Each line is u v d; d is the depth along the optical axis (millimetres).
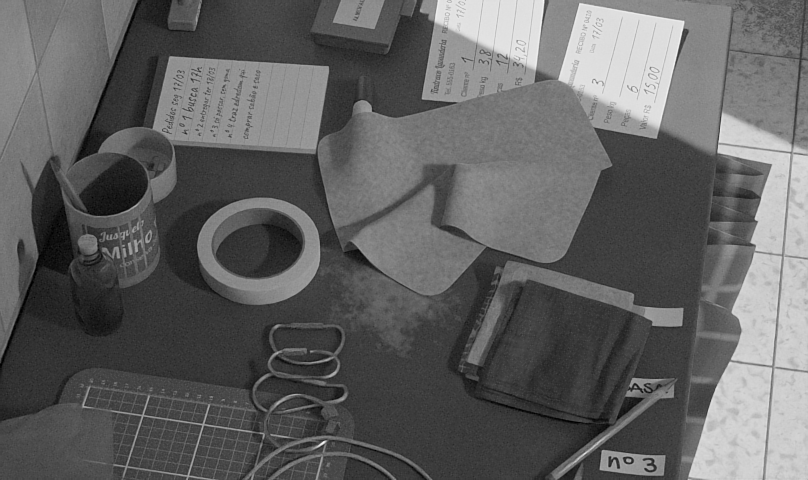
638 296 1788
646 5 2018
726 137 3113
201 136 1901
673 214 1847
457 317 1775
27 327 1770
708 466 2737
